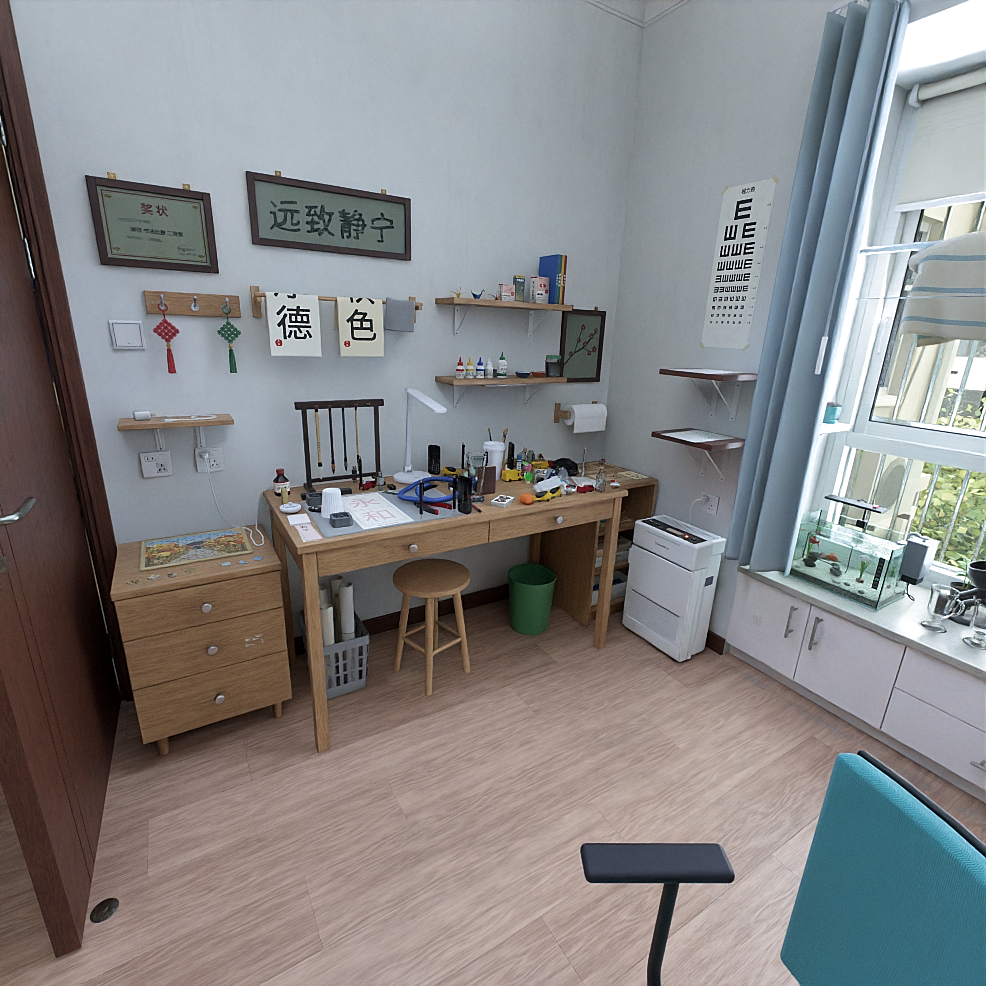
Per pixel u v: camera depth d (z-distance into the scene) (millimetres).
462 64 1944
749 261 2020
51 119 1433
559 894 1328
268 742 1771
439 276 2120
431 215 2037
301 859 1390
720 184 2082
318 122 1758
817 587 2028
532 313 2388
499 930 1244
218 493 1912
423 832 1477
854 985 633
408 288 2068
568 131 2240
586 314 2534
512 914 1279
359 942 1209
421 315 2125
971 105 1765
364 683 2043
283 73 1672
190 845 1416
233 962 1162
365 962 1171
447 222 2077
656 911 1298
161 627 1544
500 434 2485
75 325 1577
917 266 1665
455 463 2400
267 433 1943
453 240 2109
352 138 1823
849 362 2202
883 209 2033
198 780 1616
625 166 2438
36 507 1274
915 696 1725
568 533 2564
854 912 627
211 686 1670
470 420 2379
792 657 2071
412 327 2028
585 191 2364
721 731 1899
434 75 1905
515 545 2724
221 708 1707
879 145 1590
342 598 1957
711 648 2392
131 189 1545
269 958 1172
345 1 1705
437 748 1773
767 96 1887
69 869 1165
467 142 2032
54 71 1411
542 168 2224
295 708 1931
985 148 1747
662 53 2229
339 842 1440
